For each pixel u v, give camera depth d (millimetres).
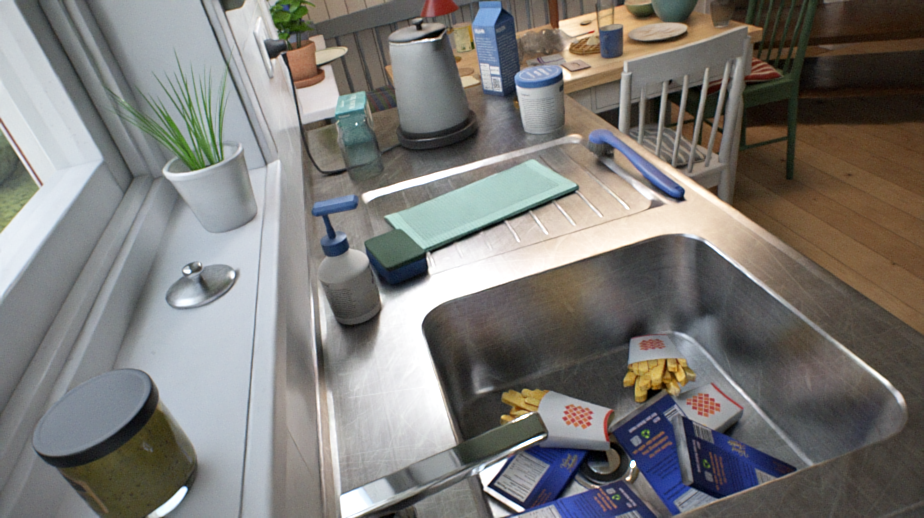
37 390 408
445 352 805
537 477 721
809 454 682
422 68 1153
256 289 553
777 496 481
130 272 578
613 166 1017
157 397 340
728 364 804
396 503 329
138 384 342
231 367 463
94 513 368
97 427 318
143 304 567
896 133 2697
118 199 676
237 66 750
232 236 654
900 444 498
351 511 330
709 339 837
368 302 763
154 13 692
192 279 563
